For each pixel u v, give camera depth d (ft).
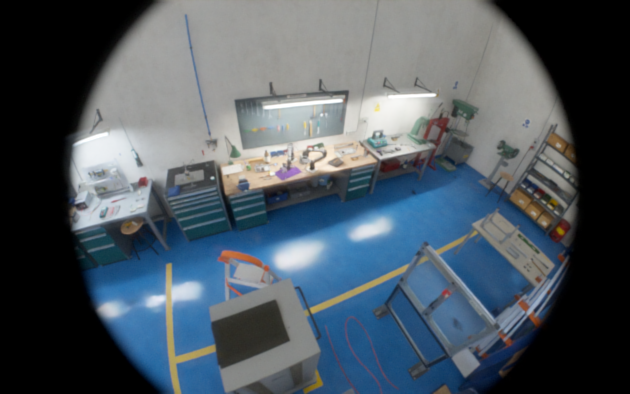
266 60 9.628
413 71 13.298
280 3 8.373
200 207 10.240
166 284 9.501
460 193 16.167
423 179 17.138
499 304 9.774
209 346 7.864
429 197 15.544
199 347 7.784
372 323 9.058
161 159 10.254
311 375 6.231
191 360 7.391
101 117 7.856
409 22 11.107
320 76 11.163
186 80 8.720
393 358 8.052
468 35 13.126
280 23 8.881
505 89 14.879
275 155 12.634
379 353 8.181
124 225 9.360
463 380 7.348
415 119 16.063
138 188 9.879
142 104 8.457
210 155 11.290
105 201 9.047
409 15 10.842
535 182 14.482
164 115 9.150
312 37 9.789
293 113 11.778
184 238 11.499
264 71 9.896
